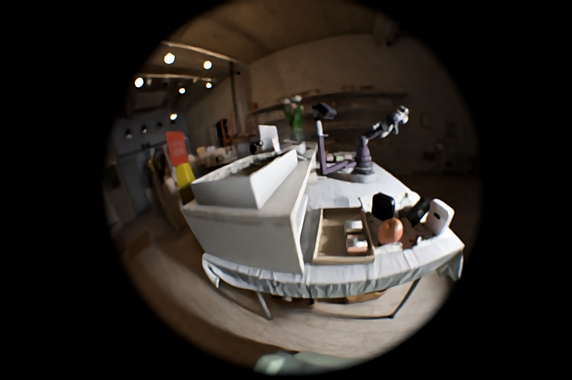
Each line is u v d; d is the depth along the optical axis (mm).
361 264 276
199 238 337
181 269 900
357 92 2221
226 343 321
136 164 2388
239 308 627
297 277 282
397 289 541
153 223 1850
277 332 456
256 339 393
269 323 525
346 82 2402
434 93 1433
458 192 1129
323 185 823
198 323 404
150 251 1026
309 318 550
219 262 336
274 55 2625
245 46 1983
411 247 253
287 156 447
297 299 693
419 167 2375
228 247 305
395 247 281
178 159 702
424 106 1747
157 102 1954
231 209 268
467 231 517
